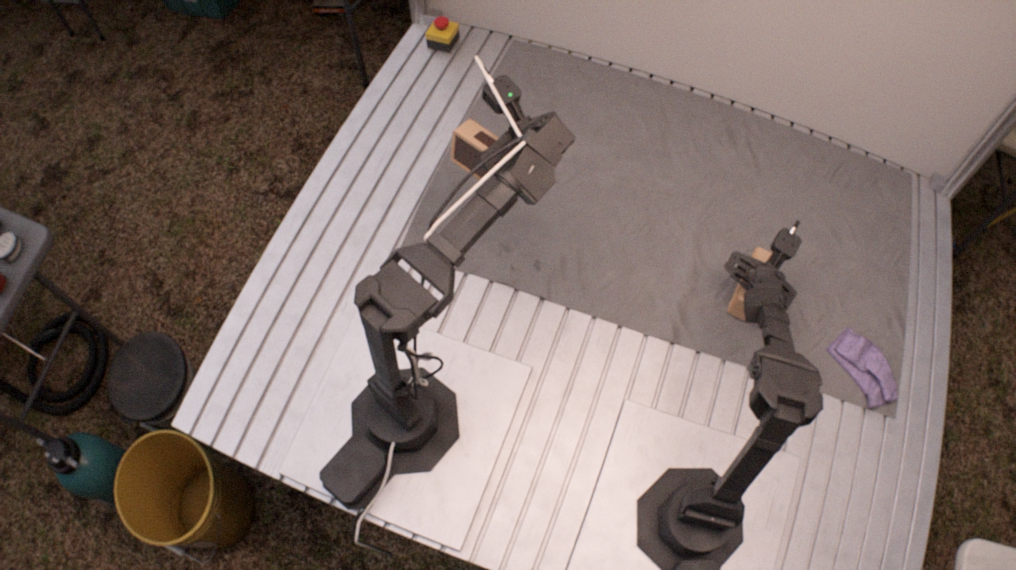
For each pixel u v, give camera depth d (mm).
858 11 1198
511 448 1210
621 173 1484
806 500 1159
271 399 1244
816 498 1160
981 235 2284
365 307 846
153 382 1706
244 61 2639
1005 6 1005
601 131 1538
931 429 1213
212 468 1544
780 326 961
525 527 1145
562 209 1439
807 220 1437
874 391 1229
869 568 1092
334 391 1239
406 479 1167
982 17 1050
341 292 1348
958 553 1092
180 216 2271
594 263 1381
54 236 2243
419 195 1454
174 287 2147
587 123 1549
